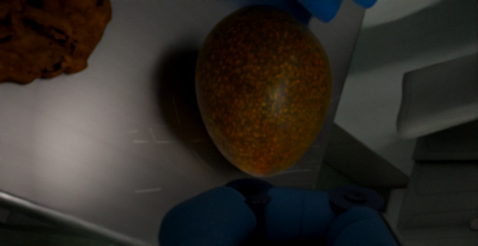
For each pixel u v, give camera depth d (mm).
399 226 648
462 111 594
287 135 240
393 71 954
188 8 272
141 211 242
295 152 257
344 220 96
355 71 990
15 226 671
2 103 203
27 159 208
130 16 247
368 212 97
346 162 1472
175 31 265
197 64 242
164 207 251
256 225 98
